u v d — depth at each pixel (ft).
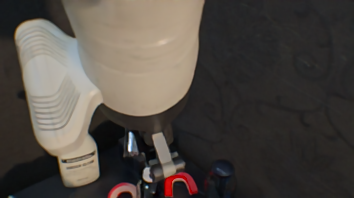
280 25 1.552
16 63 2.113
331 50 1.401
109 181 2.240
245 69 1.804
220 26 1.847
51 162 2.629
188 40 0.575
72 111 0.672
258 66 1.728
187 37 0.562
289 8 1.489
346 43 1.343
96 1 0.418
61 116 0.658
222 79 1.969
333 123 1.502
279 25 1.556
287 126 1.708
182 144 2.554
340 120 1.471
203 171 2.446
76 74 0.698
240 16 1.716
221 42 1.879
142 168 2.193
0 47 2.010
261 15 1.615
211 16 1.877
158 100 0.686
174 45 0.546
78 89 0.685
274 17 1.563
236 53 1.817
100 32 0.493
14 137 2.332
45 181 2.223
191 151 2.486
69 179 2.139
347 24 1.316
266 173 1.938
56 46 0.722
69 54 0.716
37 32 0.730
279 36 1.574
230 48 1.840
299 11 1.457
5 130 2.267
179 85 0.682
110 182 2.233
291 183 1.813
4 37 2.000
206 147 2.319
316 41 1.440
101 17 0.457
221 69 1.949
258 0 1.602
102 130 2.812
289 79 1.607
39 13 2.066
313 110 1.560
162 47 0.531
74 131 0.654
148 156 1.034
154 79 0.614
